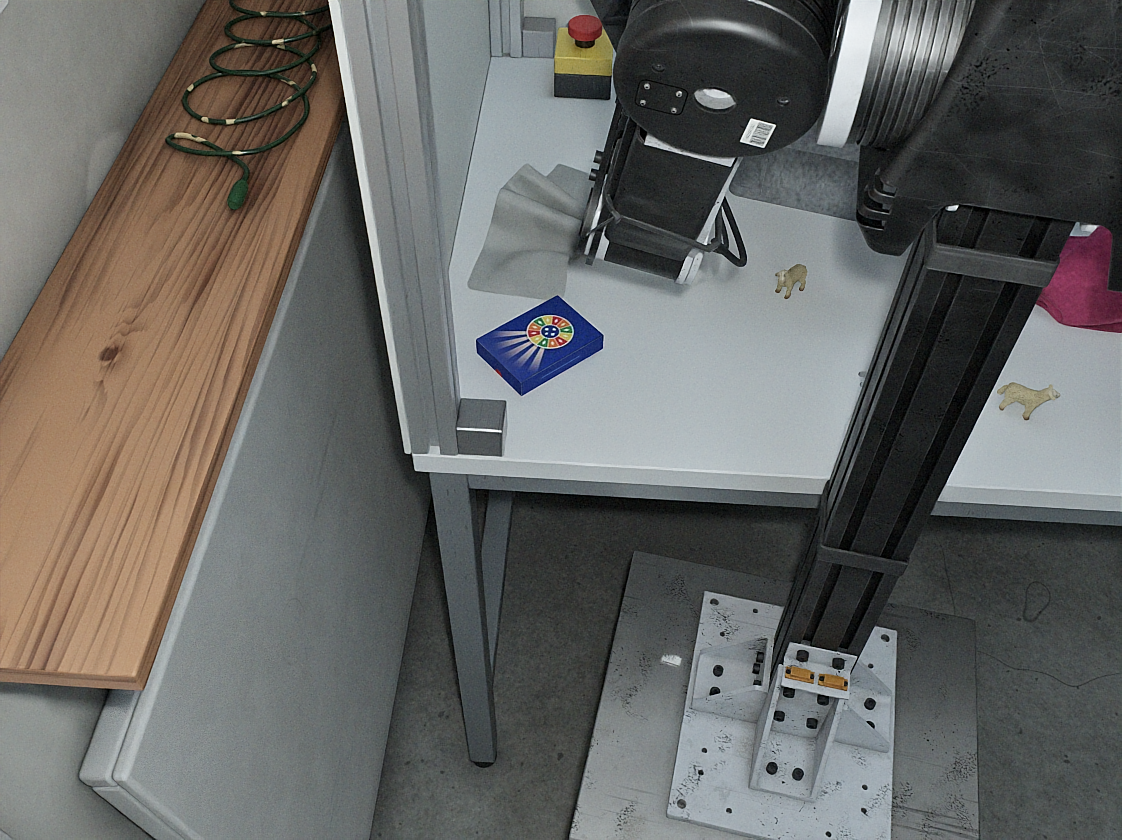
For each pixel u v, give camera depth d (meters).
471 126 1.162
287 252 0.770
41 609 0.572
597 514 1.736
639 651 1.054
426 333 0.778
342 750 1.294
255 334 0.712
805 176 1.085
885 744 0.968
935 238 0.539
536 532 1.711
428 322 0.769
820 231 1.095
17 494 0.622
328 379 1.294
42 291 0.735
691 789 0.954
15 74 0.694
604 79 1.224
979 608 1.633
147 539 0.603
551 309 0.983
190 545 0.615
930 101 0.461
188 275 0.748
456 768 1.454
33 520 0.610
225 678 0.996
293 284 1.199
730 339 0.990
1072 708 1.527
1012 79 0.437
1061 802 1.438
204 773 0.949
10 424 0.657
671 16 0.452
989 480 0.886
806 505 0.934
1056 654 1.584
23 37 0.701
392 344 0.790
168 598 0.587
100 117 0.813
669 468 0.889
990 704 1.529
